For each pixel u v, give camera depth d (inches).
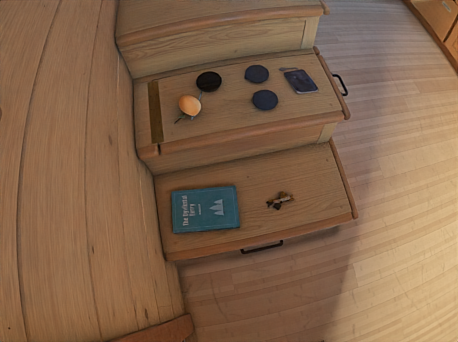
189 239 34.94
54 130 14.15
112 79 26.92
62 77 15.76
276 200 35.52
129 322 18.14
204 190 36.42
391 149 46.35
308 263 39.97
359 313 36.22
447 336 32.07
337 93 33.55
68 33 16.90
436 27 52.77
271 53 36.36
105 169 21.41
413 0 57.24
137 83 35.48
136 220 26.80
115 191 22.74
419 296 35.96
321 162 38.05
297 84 33.83
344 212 35.19
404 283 37.20
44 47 13.63
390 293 36.87
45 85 13.50
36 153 11.97
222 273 40.13
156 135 32.23
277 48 35.84
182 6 30.43
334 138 47.68
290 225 35.00
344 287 38.08
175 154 34.36
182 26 29.11
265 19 30.07
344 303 37.10
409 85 51.91
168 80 35.31
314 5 29.79
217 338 36.30
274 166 38.17
